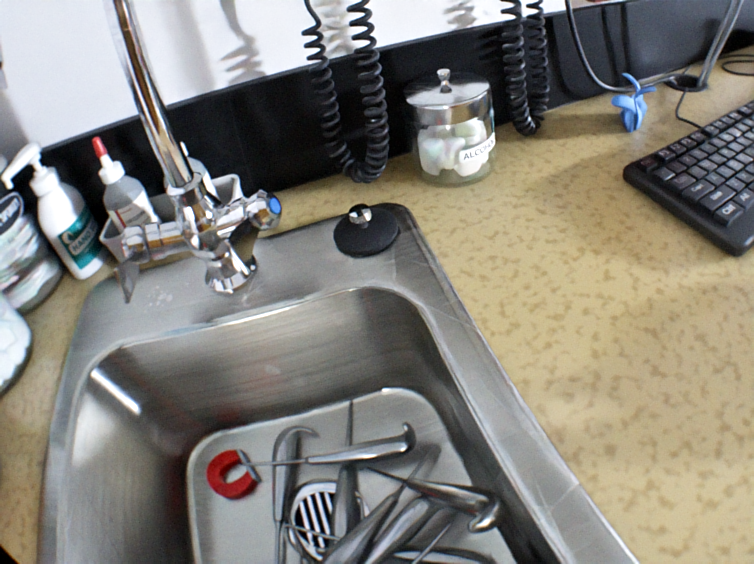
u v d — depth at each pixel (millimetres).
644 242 312
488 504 176
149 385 246
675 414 177
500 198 391
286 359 299
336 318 305
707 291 253
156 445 228
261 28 382
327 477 264
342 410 332
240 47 379
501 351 241
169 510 183
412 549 191
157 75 349
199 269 319
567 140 474
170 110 352
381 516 211
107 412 196
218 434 290
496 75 494
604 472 156
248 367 286
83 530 91
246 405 298
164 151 247
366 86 358
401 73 444
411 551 189
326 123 398
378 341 326
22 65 269
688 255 289
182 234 266
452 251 333
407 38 451
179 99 369
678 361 209
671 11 580
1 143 275
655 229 323
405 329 310
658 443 164
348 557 170
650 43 585
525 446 177
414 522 199
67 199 288
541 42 461
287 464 259
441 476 268
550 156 447
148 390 245
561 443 177
